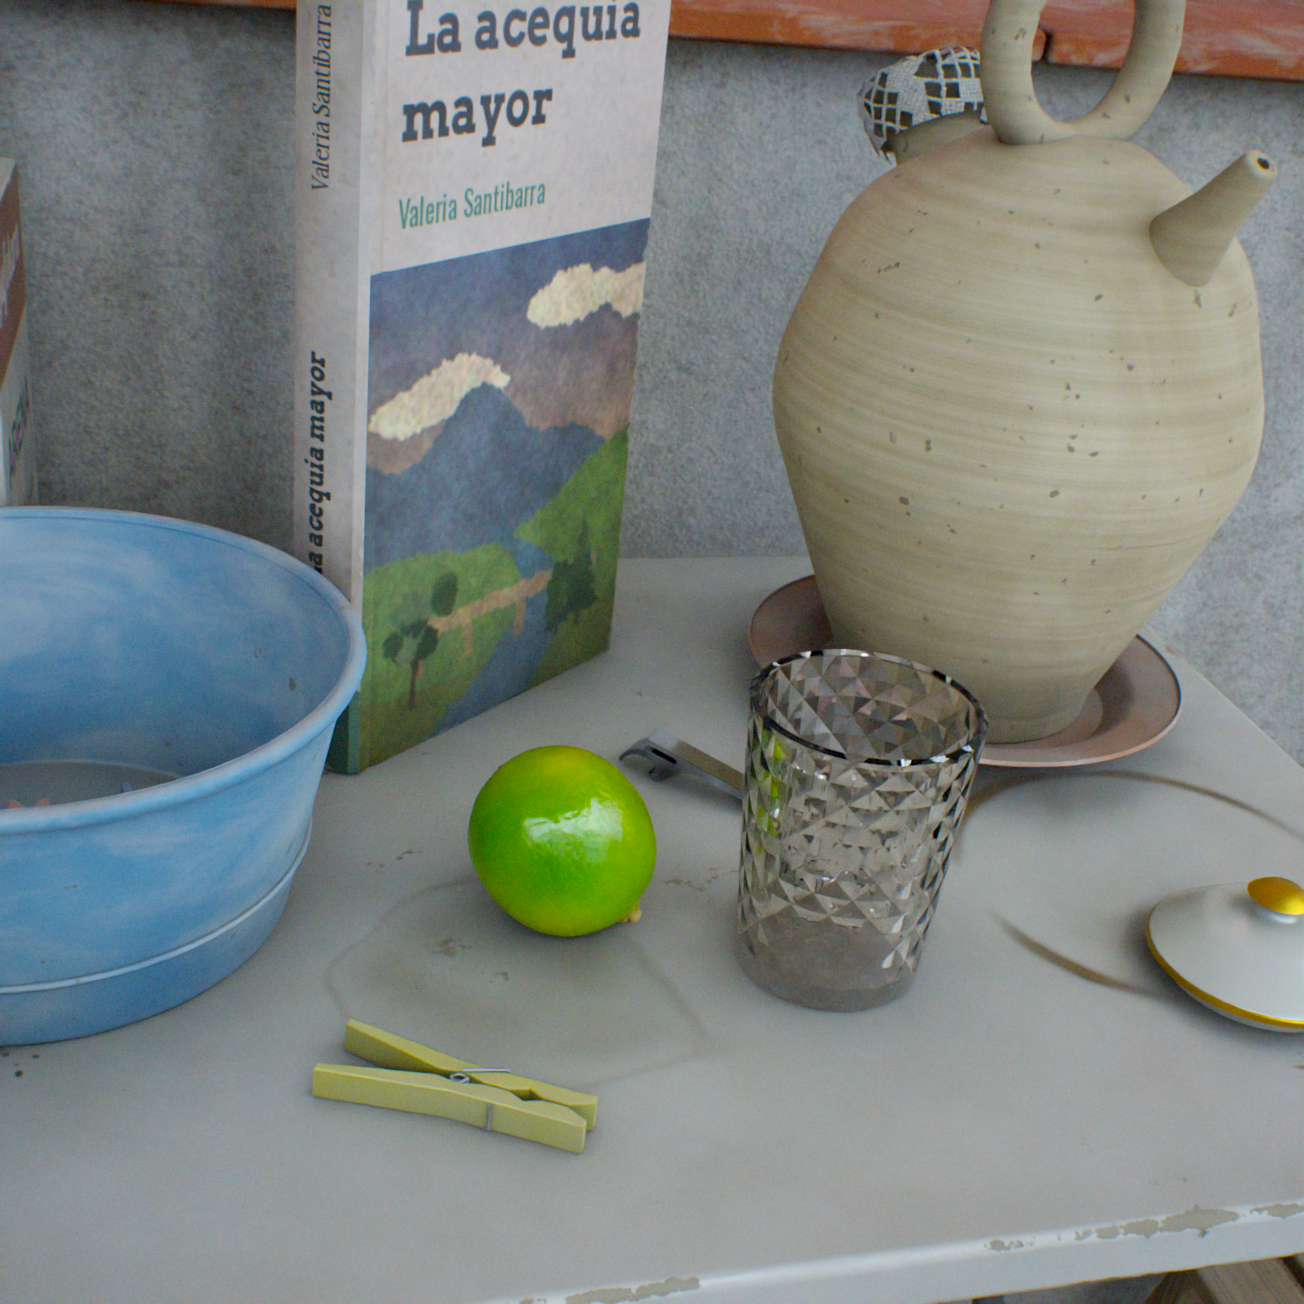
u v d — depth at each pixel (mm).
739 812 616
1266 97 806
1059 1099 498
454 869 568
